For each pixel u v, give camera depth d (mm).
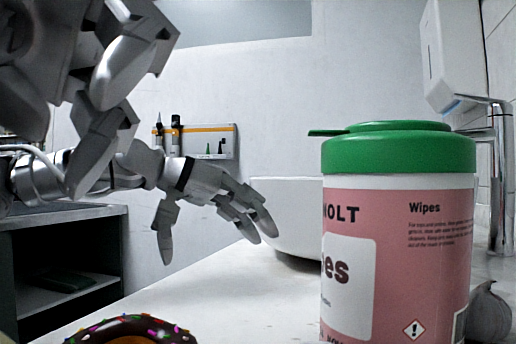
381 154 207
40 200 391
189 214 1725
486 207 874
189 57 1762
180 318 331
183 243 1728
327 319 236
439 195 201
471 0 877
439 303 199
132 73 135
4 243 1117
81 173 153
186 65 1764
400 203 203
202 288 430
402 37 1499
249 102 1669
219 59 1719
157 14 167
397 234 203
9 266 1130
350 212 221
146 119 1811
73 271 1810
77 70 199
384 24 1521
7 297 1108
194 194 453
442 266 200
